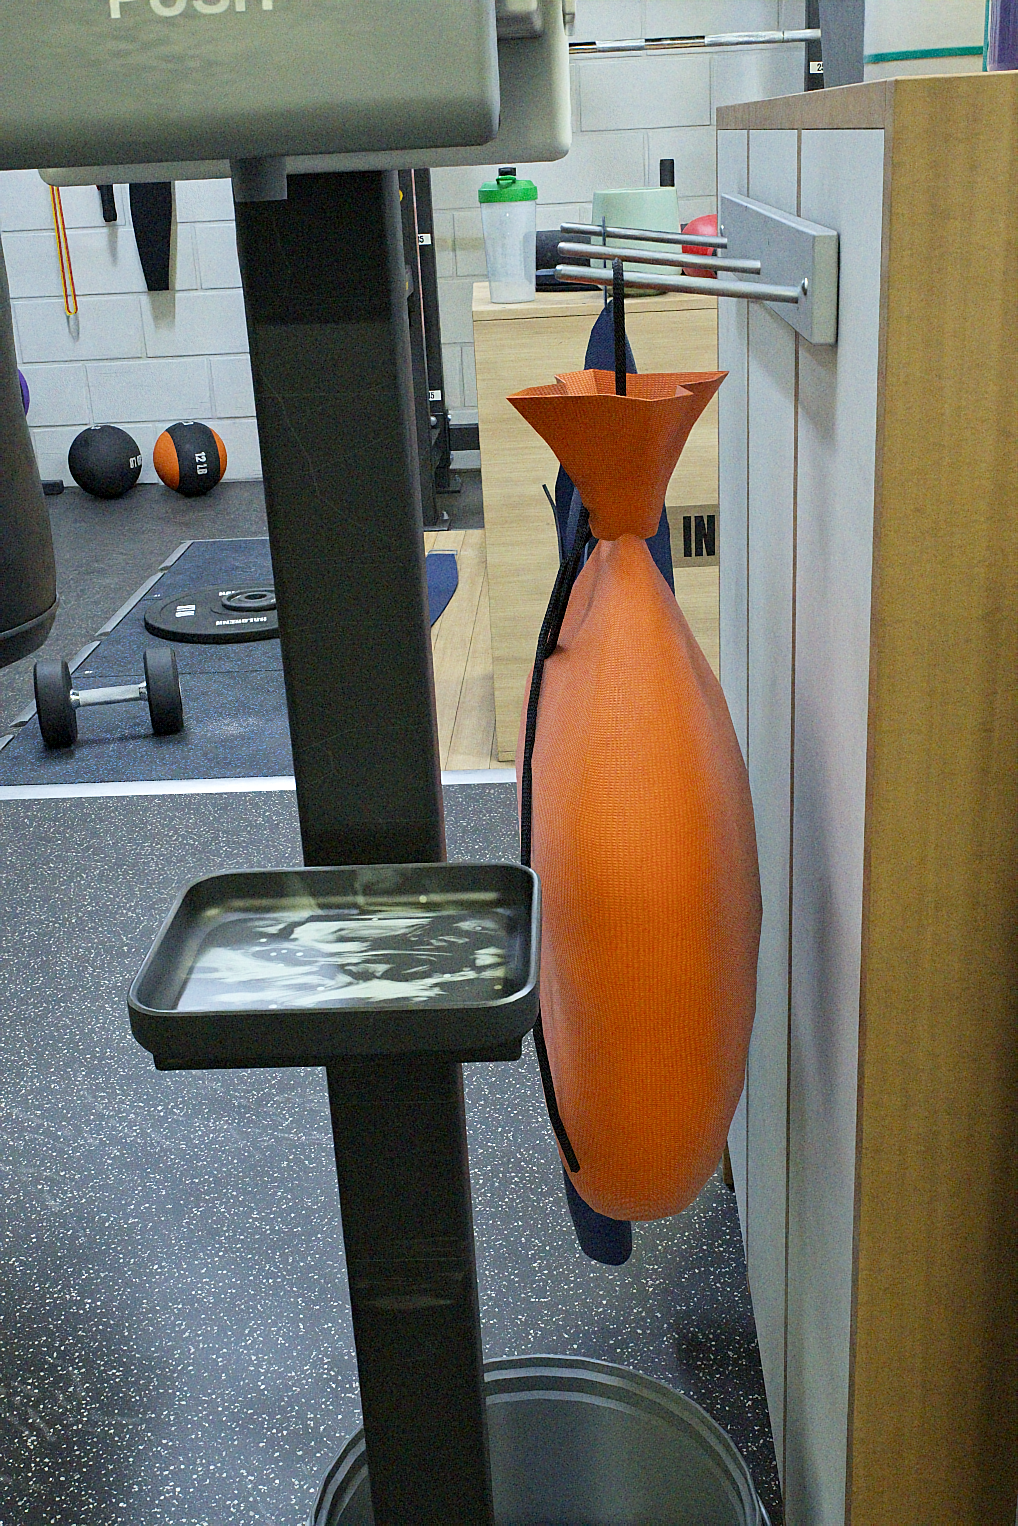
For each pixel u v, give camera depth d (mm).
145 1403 1442
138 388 5308
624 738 753
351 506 480
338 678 499
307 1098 1890
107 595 4093
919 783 694
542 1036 787
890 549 658
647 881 736
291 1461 1370
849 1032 787
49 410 5342
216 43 318
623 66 4918
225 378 5287
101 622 3859
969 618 668
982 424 639
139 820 2702
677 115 4962
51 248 5158
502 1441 1112
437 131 324
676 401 762
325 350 464
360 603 491
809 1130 956
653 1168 805
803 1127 985
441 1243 574
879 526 658
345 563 486
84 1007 2118
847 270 714
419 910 504
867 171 657
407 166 435
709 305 2575
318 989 461
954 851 705
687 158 5006
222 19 317
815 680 863
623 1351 1473
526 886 499
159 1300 1570
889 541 657
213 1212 1696
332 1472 1018
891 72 907
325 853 521
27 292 5209
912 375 633
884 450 645
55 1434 1412
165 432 5137
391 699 501
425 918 499
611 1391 1092
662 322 2583
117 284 5191
